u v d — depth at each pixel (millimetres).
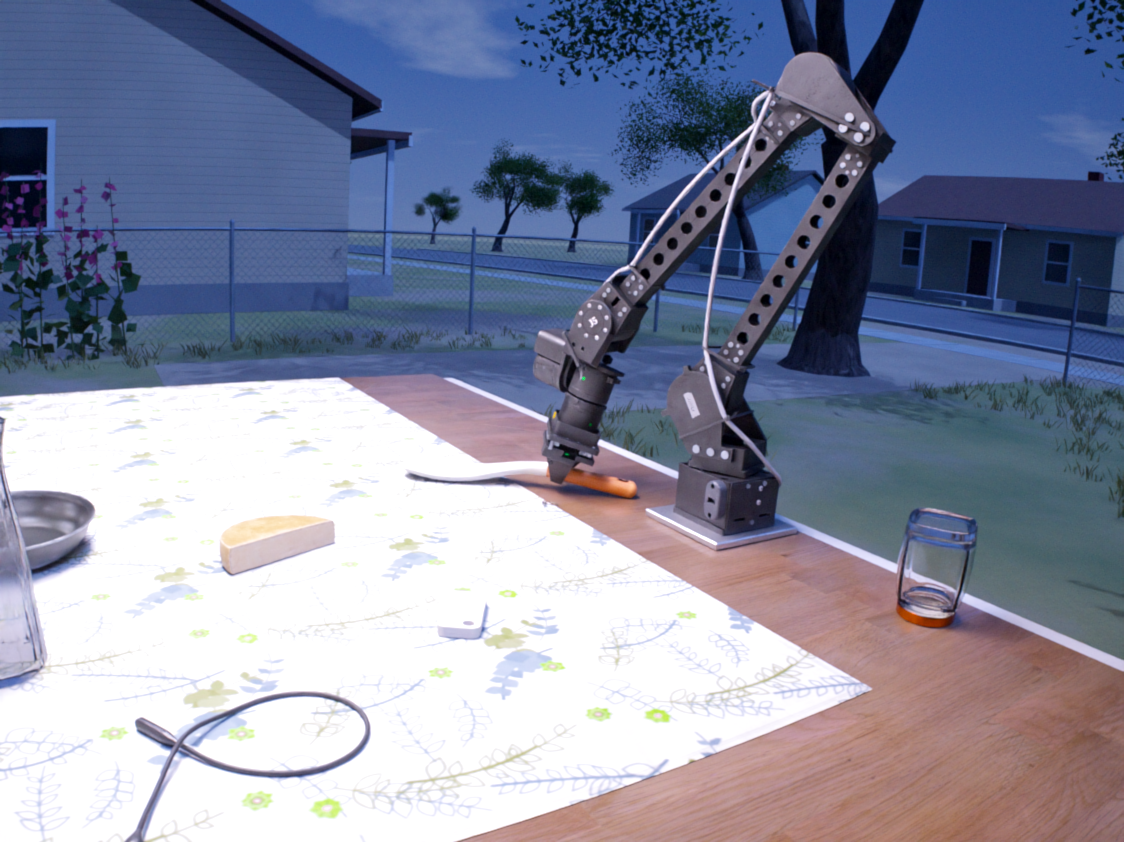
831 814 487
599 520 1032
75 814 433
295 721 563
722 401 964
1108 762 522
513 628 731
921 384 7640
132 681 589
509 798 498
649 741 567
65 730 515
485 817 478
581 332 1064
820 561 924
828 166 7646
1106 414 6566
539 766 533
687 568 891
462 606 745
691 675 662
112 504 974
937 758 544
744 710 610
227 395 1657
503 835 464
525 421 1562
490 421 1547
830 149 7505
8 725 508
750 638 730
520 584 827
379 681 627
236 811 461
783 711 609
